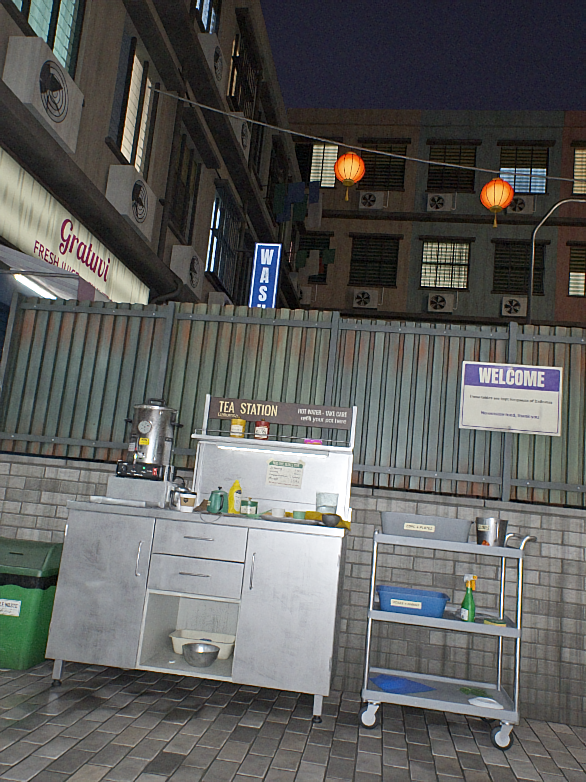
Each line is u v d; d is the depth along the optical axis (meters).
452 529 3.212
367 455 3.965
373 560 3.167
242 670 3.113
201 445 3.904
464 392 3.900
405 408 3.987
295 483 3.812
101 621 3.234
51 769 2.341
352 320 4.124
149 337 4.270
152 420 3.665
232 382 4.147
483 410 3.868
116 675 3.532
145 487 3.583
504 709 3.078
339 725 3.084
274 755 2.655
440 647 3.624
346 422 3.835
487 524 3.306
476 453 3.889
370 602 3.135
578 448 3.834
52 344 4.344
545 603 3.599
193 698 3.267
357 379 4.054
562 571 3.620
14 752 2.452
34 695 3.105
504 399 3.865
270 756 2.638
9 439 4.263
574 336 3.939
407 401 3.993
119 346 4.285
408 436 3.977
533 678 3.542
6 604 3.518
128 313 4.300
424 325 4.063
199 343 4.220
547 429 3.806
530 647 3.570
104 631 3.224
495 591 3.640
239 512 3.722
